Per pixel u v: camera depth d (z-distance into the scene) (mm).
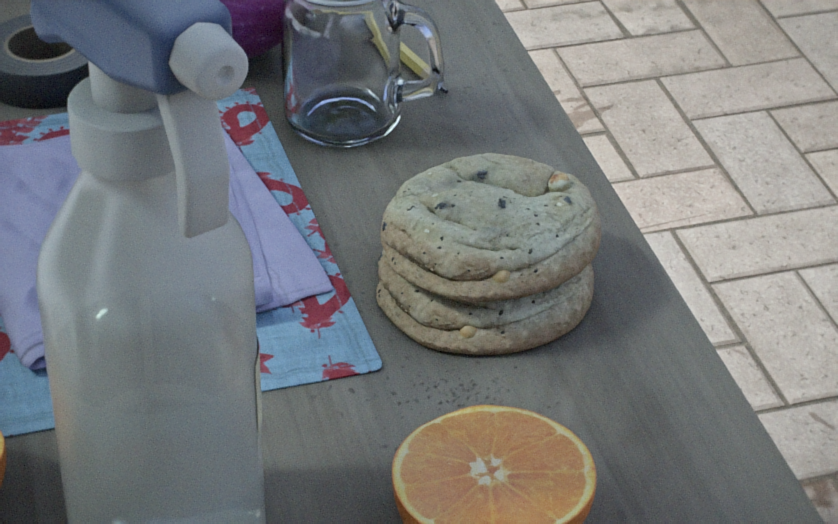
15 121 889
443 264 739
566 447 662
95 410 592
